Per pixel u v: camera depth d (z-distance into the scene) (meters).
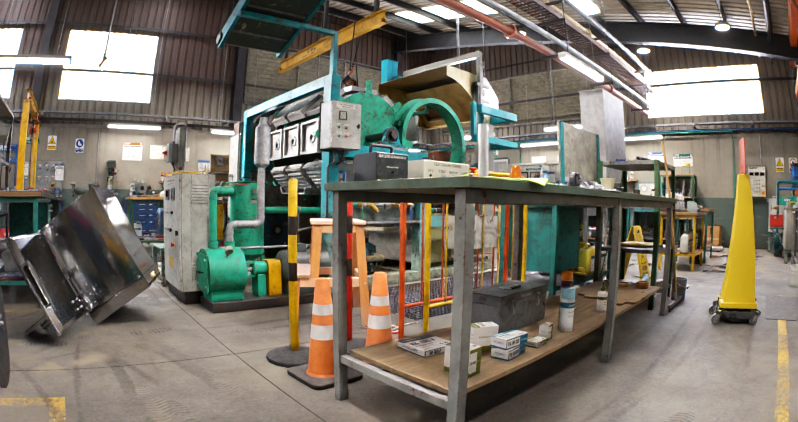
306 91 4.206
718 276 4.169
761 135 6.629
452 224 2.714
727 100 7.409
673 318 2.669
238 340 2.377
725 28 5.215
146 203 8.038
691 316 2.657
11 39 6.104
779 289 3.078
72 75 7.327
